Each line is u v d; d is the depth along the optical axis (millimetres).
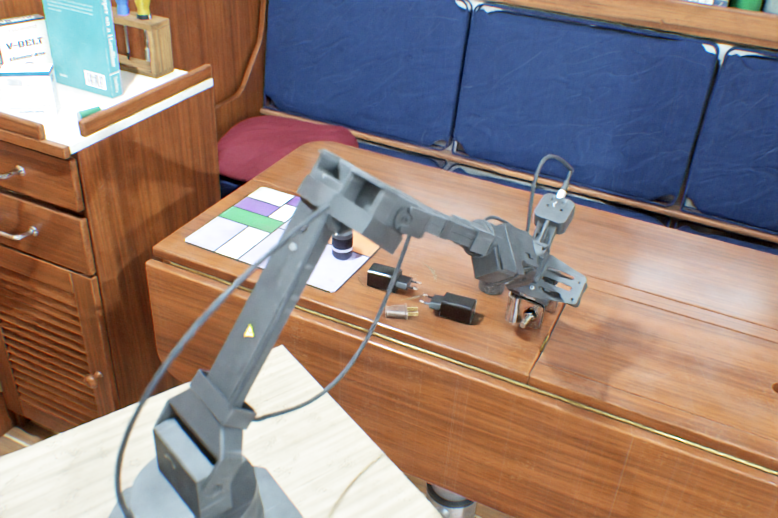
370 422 1271
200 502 721
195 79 1609
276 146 2115
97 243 1474
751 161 1937
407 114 2292
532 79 2101
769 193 1945
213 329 1338
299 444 939
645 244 1442
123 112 1442
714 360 1162
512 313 1205
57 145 1341
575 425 1087
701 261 1401
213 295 1297
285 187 1555
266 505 849
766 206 1957
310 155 1686
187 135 1635
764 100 1880
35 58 1549
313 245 691
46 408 1801
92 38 1480
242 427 727
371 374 1219
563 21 2056
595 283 1321
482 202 1547
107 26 1463
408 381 1191
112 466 894
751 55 1896
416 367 1170
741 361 1164
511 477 1188
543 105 2113
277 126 2208
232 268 1300
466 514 1490
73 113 1460
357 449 937
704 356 1169
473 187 1600
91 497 856
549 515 1190
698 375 1131
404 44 2224
